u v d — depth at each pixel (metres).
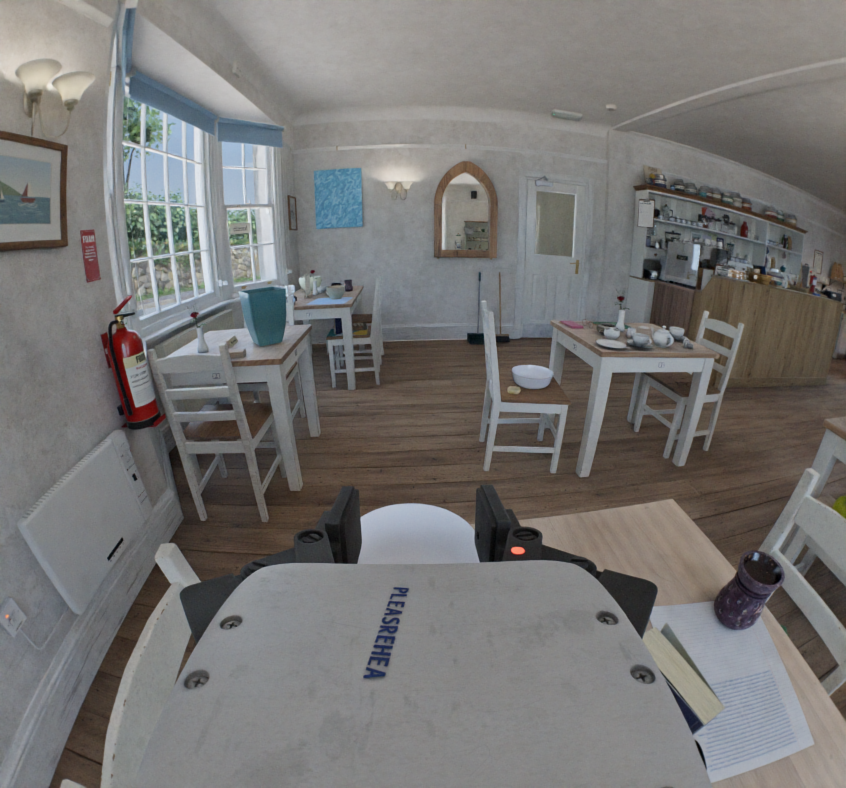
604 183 4.126
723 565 0.544
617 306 4.778
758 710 0.287
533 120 3.790
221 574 1.439
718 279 3.095
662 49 1.713
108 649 0.998
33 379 0.867
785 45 1.025
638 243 4.304
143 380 1.291
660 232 4.362
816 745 0.195
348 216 4.152
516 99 3.286
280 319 1.881
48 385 0.936
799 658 0.329
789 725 0.244
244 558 1.538
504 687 0.054
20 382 0.810
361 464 2.260
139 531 1.378
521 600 0.080
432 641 0.067
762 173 3.891
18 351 0.798
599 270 4.577
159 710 0.298
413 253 4.411
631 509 0.719
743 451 2.213
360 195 4.064
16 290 0.766
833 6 0.502
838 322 3.087
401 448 2.428
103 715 0.755
